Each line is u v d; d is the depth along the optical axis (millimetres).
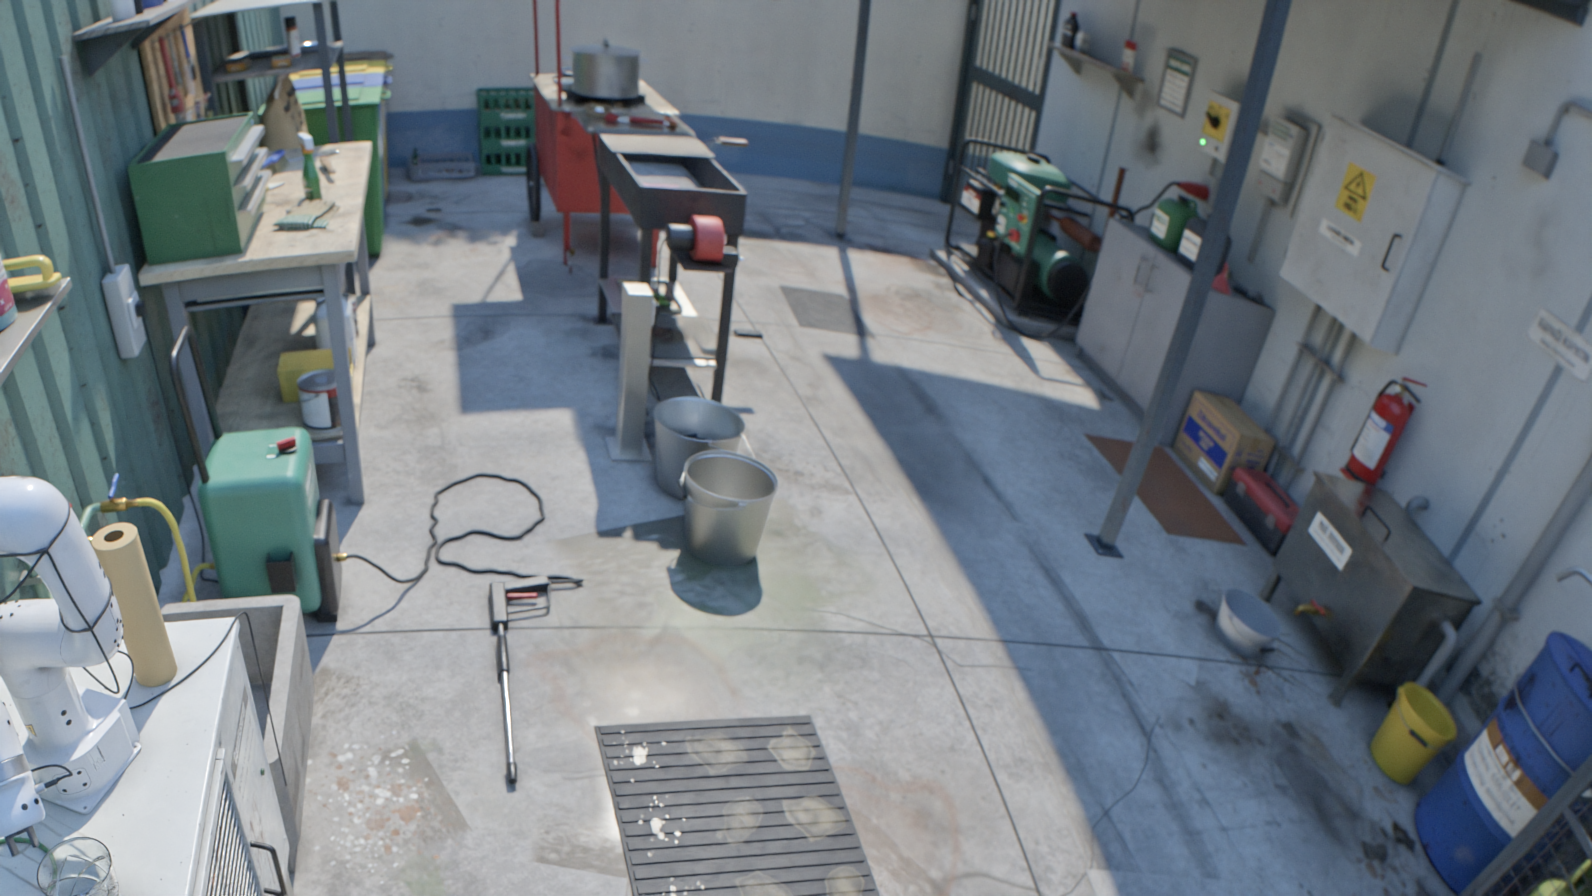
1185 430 3097
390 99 5193
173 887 1205
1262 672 2423
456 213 4888
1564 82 843
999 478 3057
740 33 4523
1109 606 2628
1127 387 3344
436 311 4012
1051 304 3810
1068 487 3026
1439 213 1500
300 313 3571
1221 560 2763
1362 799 2096
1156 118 2828
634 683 2550
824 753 2356
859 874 2140
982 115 4598
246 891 1502
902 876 2136
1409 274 1720
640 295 2680
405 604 2804
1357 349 2165
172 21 2514
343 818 2379
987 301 3984
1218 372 2870
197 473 3342
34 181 1761
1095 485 3037
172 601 2920
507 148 5191
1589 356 1159
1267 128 2181
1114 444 3216
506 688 2540
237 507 2403
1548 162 1019
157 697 1398
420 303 4081
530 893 2211
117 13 1849
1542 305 1270
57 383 2014
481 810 2354
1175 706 2364
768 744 2381
